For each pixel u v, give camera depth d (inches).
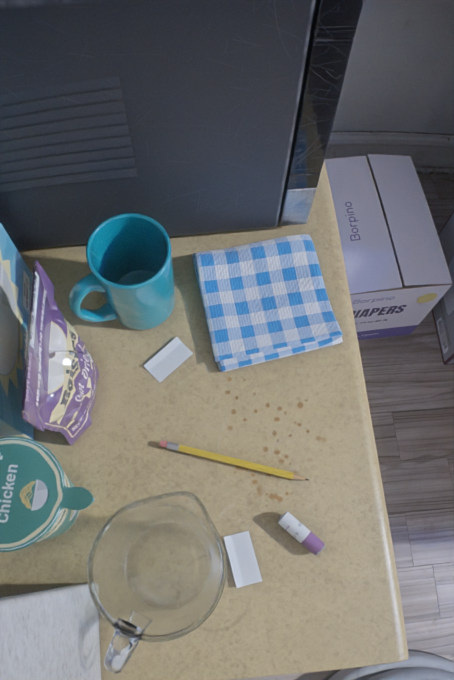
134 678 18.84
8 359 19.14
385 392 59.35
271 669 18.80
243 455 20.78
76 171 18.30
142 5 12.16
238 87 15.29
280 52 13.95
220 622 19.25
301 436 20.92
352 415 21.08
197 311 22.40
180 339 22.10
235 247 22.57
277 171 19.27
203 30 13.06
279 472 20.25
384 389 59.44
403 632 19.15
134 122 16.42
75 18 12.32
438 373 59.75
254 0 12.24
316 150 18.28
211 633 19.16
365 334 59.55
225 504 20.31
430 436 57.95
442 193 65.95
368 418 21.19
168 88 15.14
